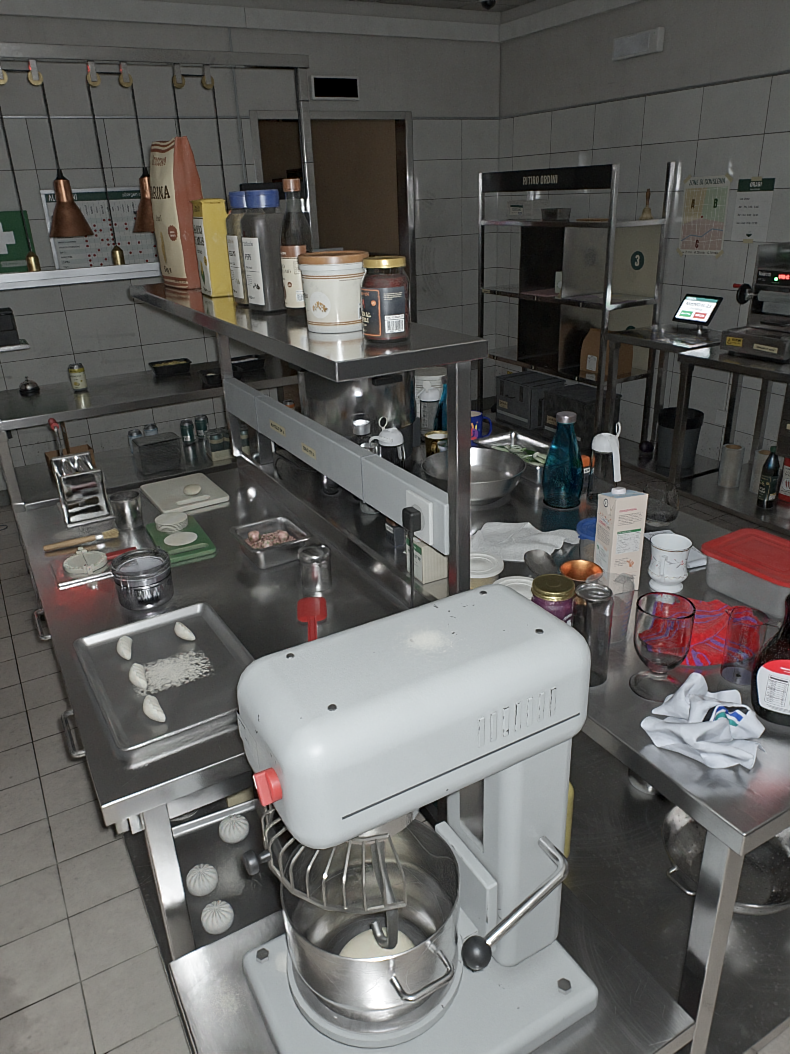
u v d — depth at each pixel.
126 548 1.969
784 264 3.632
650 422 4.831
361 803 0.840
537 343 5.224
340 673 0.898
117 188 4.372
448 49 5.067
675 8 4.033
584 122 4.743
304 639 1.531
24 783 2.410
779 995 1.468
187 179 1.926
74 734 2.622
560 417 1.945
